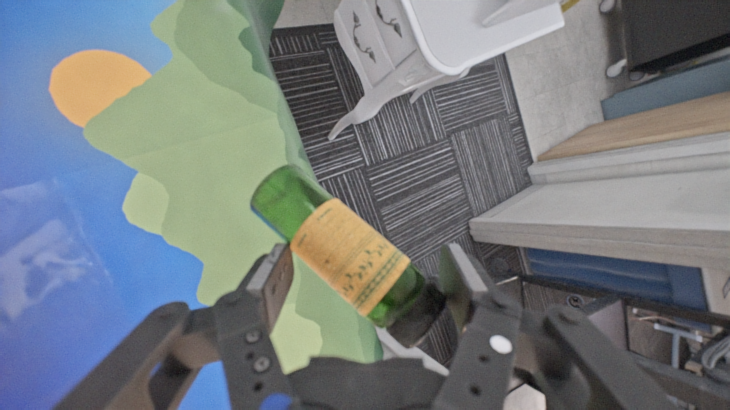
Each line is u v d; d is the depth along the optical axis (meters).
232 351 0.067
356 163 1.404
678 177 1.328
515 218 1.540
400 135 1.529
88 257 0.279
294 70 1.276
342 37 0.913
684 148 1.328
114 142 0.292
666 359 2.990
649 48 2.295
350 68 1.404
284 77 1.255
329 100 1.349
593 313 1.092
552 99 2.184
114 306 0.286
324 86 1.339
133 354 0.072
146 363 0.070
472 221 1.712
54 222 0.269
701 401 0.666
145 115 0.304
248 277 0.112
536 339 0.084
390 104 1.506
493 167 1.857
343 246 0.118
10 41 0.260
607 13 2.628
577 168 1.744
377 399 0.062
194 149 0.322
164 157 0.310
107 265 0.285
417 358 0.073
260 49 0.362
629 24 2.380
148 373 0.071
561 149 1.986
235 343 0.069
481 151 1.810
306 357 0.372
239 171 0.344
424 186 1.593
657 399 0.061
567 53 2.300
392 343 0.869
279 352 0.359
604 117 2.533
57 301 0.269
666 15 2.187
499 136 1.893
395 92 0.843
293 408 0.052
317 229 0.121
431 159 1.622
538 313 0.093
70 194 0.274
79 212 0.277
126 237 0.294
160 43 0.310
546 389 0.085
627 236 1.054
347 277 0.117
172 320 0.083
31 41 0.266
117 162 0.292
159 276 0.305
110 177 0.289
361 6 0.776
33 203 0.263
